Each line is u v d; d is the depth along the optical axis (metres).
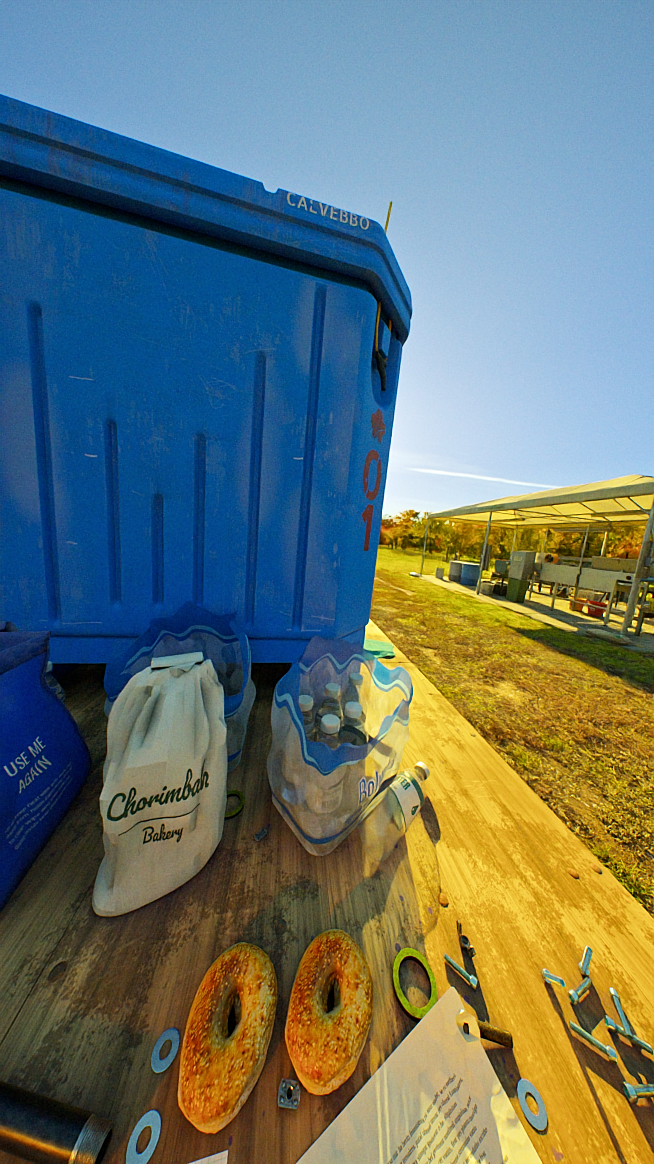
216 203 0.549
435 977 0.319
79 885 0.371
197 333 0.586
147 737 0.350
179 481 0.627
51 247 0.520
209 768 0.393
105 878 0.361
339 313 0.631
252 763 0.590
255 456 0.659
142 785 0.340
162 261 0.555
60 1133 0.213
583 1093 0.258
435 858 0.441
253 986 0.281
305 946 0.334
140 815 0.352
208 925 0.345
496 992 0.312
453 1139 0.232
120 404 0.582
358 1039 0.261
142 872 0.357
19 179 0.505
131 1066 0.251
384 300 0.688
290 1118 0.235
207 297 0.579
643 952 0.355
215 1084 0.232
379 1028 0.283
